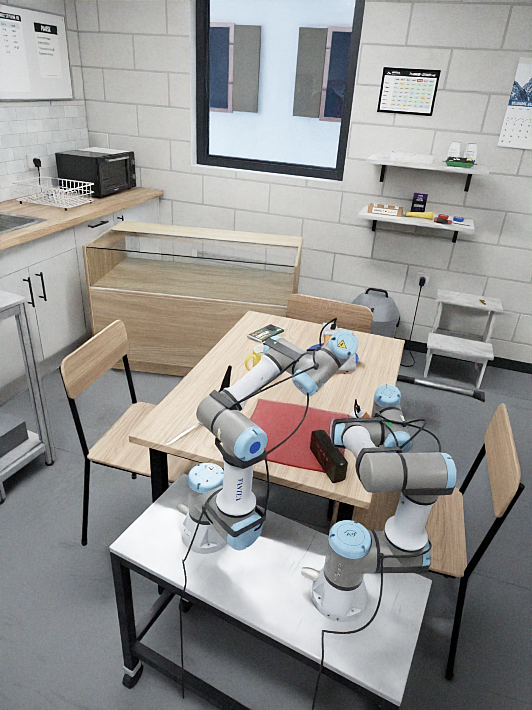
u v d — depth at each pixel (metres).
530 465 2.593
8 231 2.558
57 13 3.227
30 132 3.224
